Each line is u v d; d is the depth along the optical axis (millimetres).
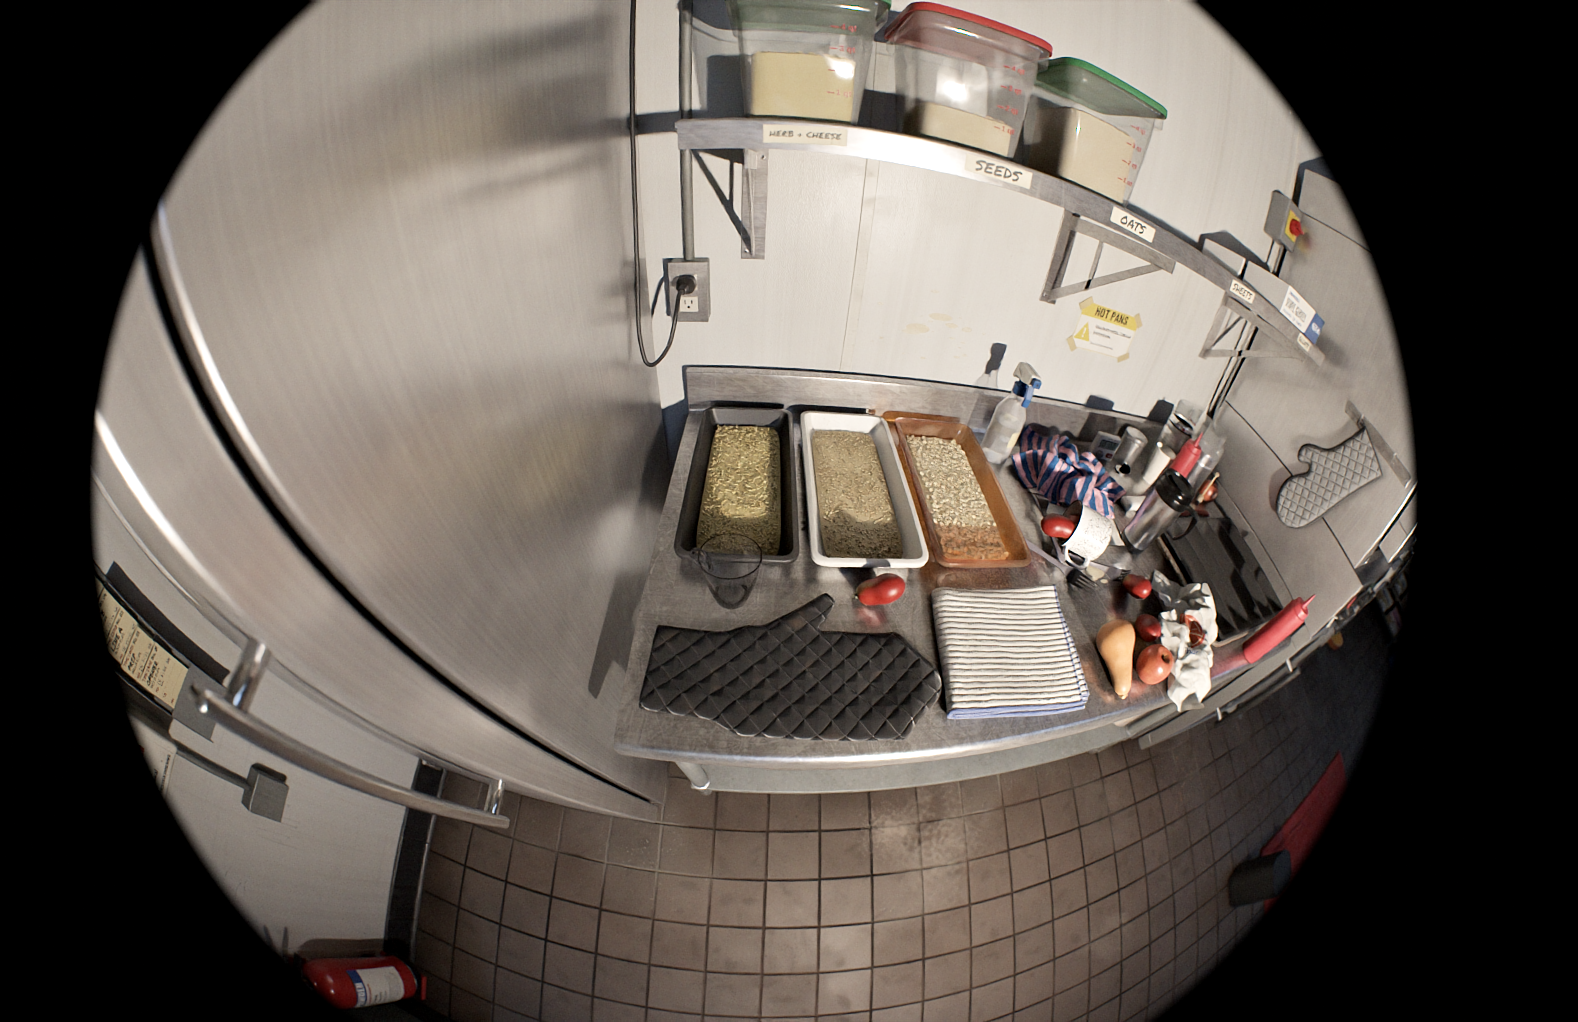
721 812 1047
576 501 485
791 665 506
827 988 629
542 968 605
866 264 700
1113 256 595
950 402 855
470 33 132
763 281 739
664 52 433
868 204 619
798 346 833
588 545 527
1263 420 578
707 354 853
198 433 68
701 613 566
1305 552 429
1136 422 830
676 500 718
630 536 719
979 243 643
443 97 146
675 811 1042
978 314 746
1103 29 258
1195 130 322
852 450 809
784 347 836
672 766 1146
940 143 316
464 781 1004
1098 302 676
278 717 454
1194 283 571
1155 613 536
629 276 600
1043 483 731
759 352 847
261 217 69
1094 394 838
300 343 115
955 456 805
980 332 774
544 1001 515
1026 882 791
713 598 584
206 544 73
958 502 714
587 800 484
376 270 153
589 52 291
